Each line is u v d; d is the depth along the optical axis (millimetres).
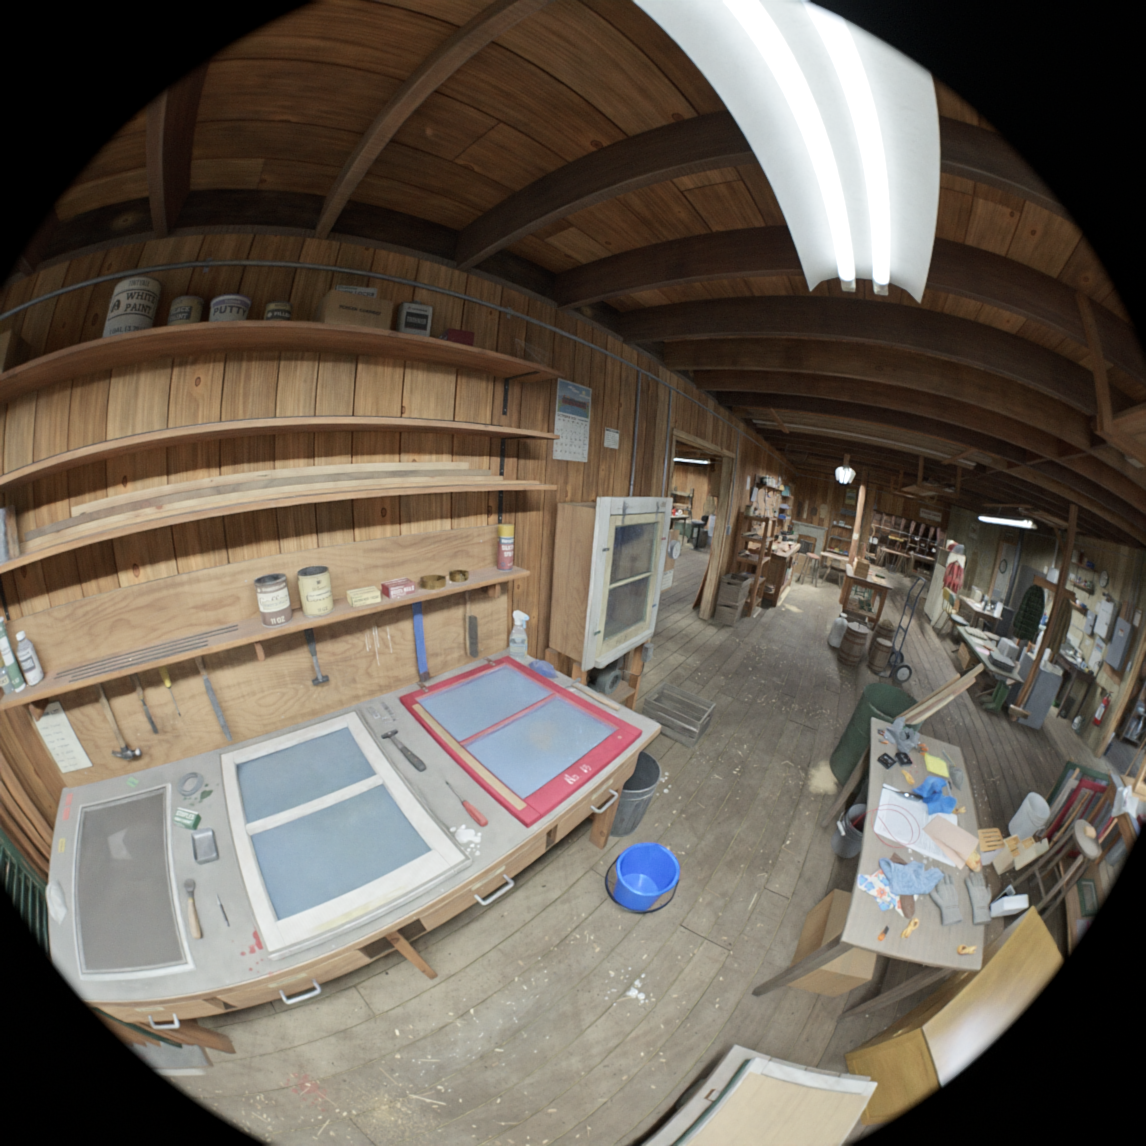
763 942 894
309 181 490
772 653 3657
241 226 449
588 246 1182
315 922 413
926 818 680
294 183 466
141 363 426
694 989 748
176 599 668
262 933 329
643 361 2157
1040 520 2192
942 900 344
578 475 1981
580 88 297
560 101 352
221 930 292
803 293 1150
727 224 835
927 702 1485
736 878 1270
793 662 3447
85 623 409
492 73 230
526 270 1342
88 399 308
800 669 3295
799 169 229
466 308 1200
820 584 6762
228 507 666
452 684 1400
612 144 521
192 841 450
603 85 280
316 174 469
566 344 1644
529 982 827
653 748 2276
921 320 785
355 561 1115
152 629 610
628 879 1331
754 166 478
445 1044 502
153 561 640
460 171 652
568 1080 395
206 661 766
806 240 409
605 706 1374
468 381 1332
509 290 1303
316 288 766
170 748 656
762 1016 537
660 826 1649
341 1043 365
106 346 244
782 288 1179
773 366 1853
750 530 5023
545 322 1505
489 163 626
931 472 3182
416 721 1190
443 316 1147
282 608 852
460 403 1340
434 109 338
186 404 604
